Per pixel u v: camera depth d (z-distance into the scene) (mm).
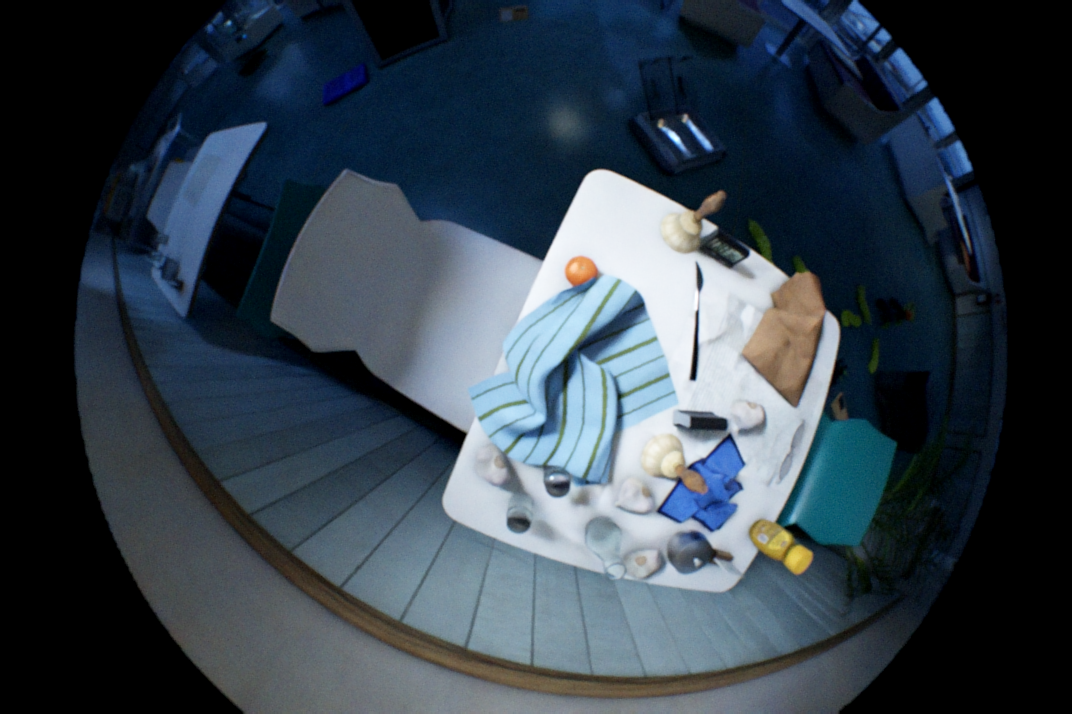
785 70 1341
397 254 759
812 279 475
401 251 763
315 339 598
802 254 1272
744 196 1281
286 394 744
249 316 496
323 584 265
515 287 795
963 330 1021
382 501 554
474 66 1311
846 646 196
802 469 780
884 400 1178
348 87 1266
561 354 459
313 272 535
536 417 478
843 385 1246
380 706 132
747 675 232
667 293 516
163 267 449
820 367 511
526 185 1278
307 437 613
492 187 1278
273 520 314
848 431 655
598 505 503
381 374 777
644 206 522
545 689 230
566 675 265
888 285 1271
